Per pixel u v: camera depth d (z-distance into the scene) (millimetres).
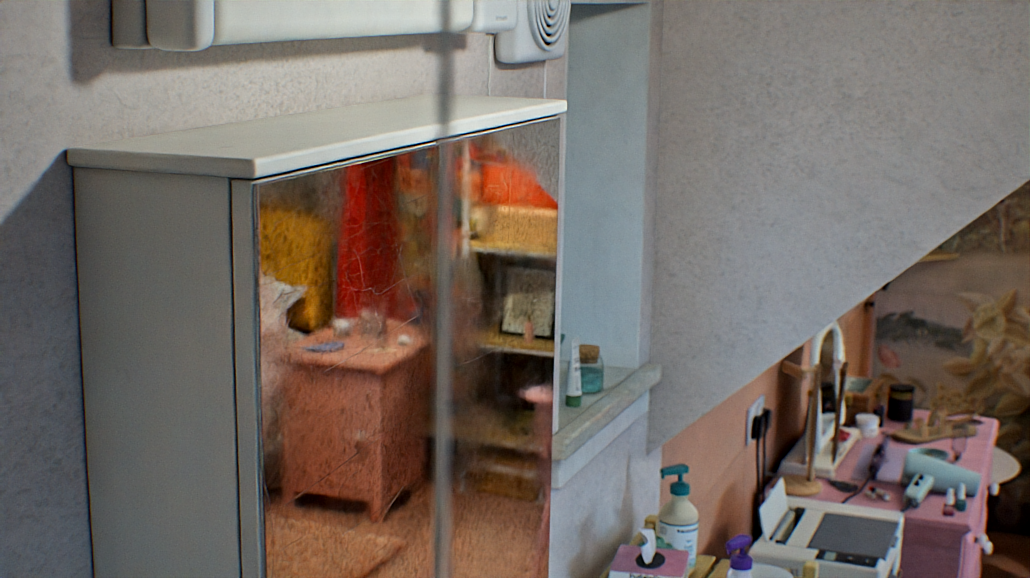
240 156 1017
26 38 1011
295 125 1244
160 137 1134
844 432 3955
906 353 5496
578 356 2286
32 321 1050
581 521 2326
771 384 3698
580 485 2303
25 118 1020
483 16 1563
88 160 1055
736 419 3346
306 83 1385
